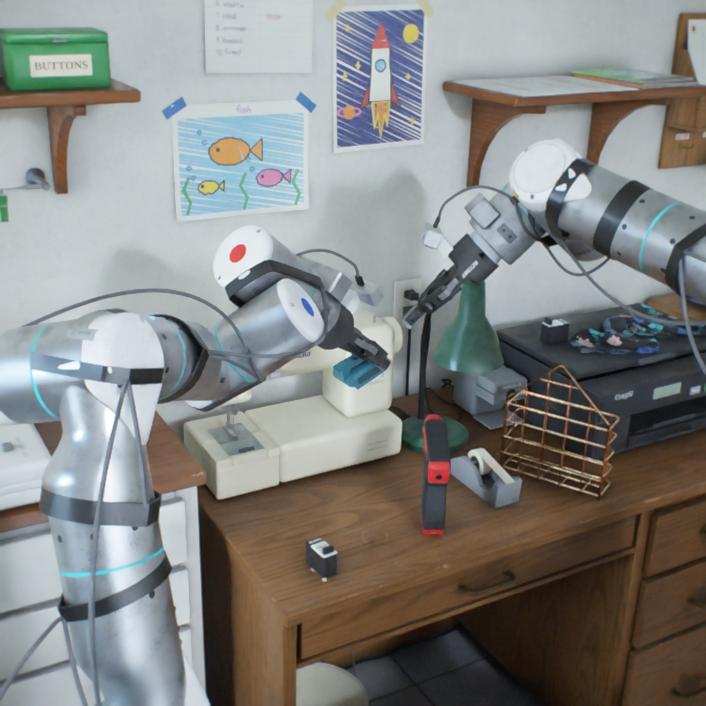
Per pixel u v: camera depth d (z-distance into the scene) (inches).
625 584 76.63
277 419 75.00
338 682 80.97
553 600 85.32
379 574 62.33
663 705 83.27
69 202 68.36
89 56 58.28
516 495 70.47
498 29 80.60
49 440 64.71
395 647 99.91
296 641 61.14
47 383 36.89
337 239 80.09
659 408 82.06
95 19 64.98
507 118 78.11
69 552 36.64
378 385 75.01
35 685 61.25
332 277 56.04
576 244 56.41
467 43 79.62
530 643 89.53
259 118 73.03
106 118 67.59
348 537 66.17
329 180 77.81
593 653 81.61
